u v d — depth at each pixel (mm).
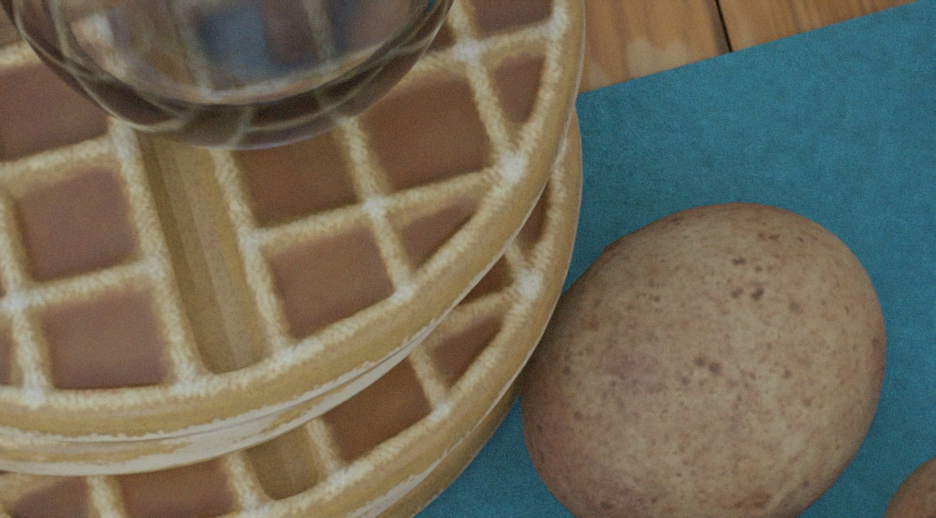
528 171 342
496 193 340
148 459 347
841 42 479
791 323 381
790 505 392
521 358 373
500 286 374
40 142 345
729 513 389
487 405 370
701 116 470
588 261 455
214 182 341
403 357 358
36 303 331
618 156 466
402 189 341
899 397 443
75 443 342
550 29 353
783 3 485
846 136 469
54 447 342
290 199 341
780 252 387
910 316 451
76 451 342
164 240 336
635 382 381
